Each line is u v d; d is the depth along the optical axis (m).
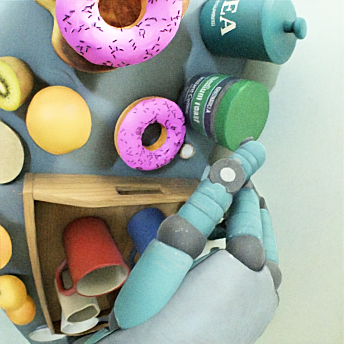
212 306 0.053
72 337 0.432
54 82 0.169
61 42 0.126
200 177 0.394
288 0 0.144
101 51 0.121
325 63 0.207
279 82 0.275
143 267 0.068
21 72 0.117
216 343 0.051
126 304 0.061
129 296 0.062
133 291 0.063
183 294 0.058
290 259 0.260
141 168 0.256
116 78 0.205
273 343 0.253
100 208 0.278
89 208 0.266
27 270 0.259
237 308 0.054
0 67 0.105
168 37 0.137
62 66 0.165
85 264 0.200
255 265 0.062
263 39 0.162
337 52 0.187
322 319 0.195
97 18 0.106
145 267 0.068
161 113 0.226
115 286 0.246
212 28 0.205
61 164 0.219
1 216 0.197
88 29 0.105
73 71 0.174
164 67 0.231
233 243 0.070
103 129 0.230
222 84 0.209
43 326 0.355
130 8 0.131
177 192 0.294
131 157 0.236
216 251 0.069
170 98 0.261
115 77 0.204
